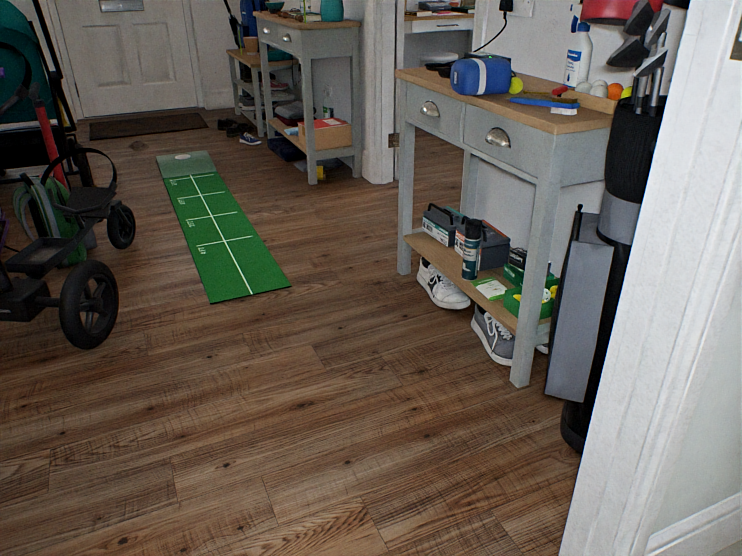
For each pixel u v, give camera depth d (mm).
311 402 1580
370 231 2570
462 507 1274
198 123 4261
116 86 4448
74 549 1190
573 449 1421
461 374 1681
